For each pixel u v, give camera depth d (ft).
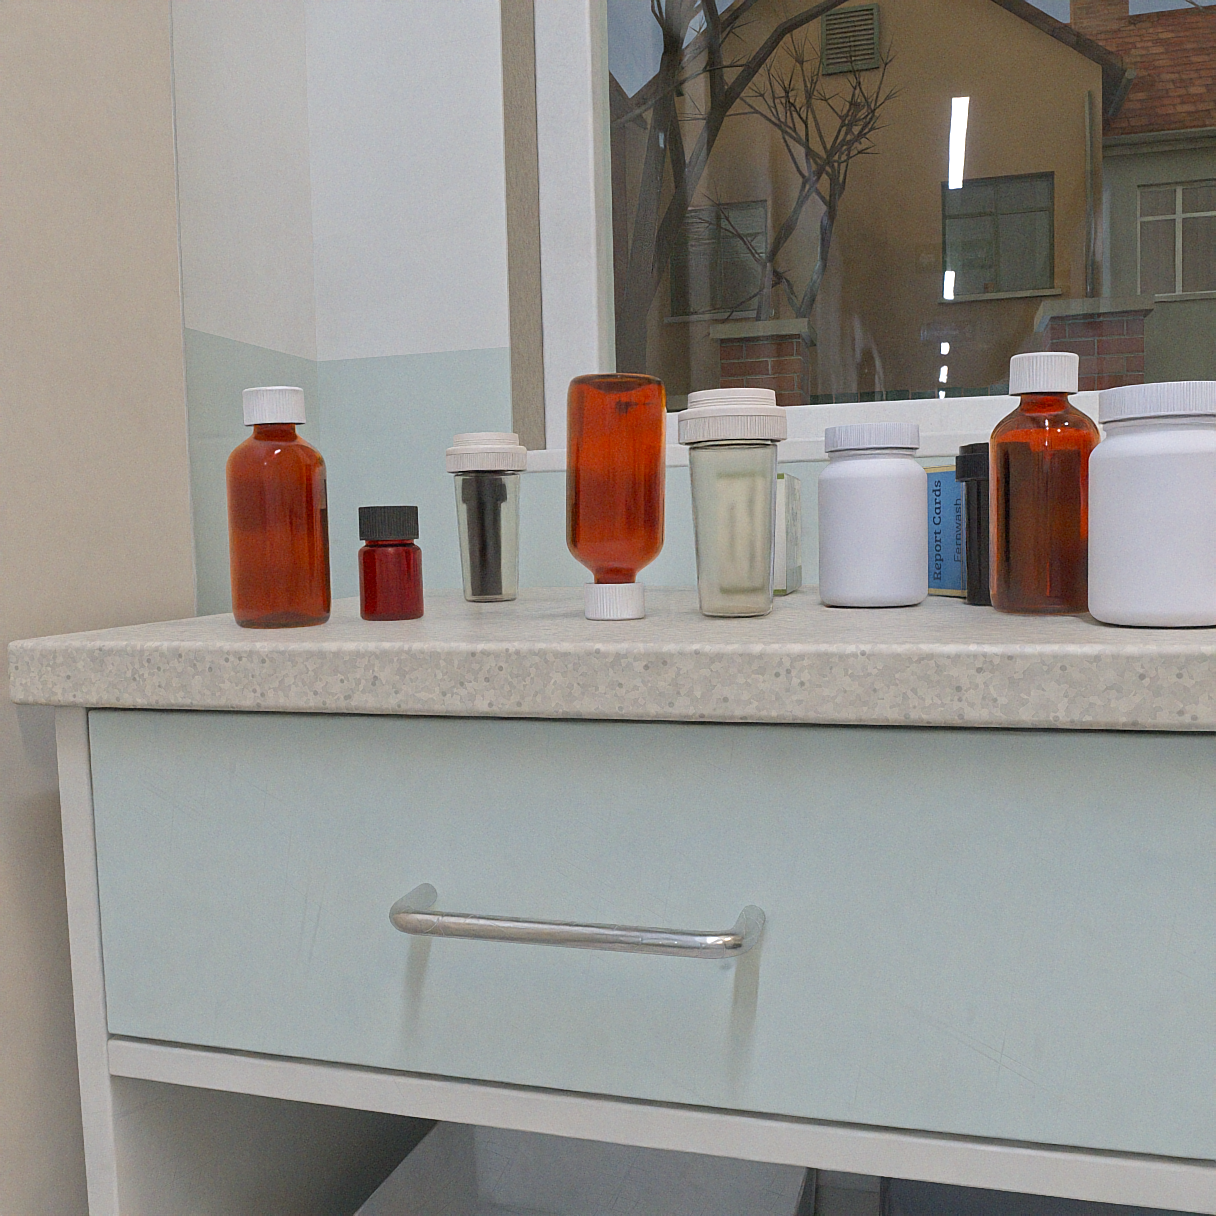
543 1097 1.595
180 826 1.720
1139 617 1.442
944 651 1.337
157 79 2.193
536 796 1.555
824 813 1.448
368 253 3.062
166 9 2.218
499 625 1.775
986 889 1.399
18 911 1.852
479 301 2.985
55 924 1.931
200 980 1.731
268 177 2.897
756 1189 2.621
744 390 1.709
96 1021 1.801
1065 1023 1.385
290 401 1.819
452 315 3.008
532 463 2.977
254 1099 2.197
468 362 3.006
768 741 1.461
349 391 3.108
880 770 1.424
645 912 1.524
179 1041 1.752
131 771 1.738
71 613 1.974
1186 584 1.413
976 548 1.907
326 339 3.115
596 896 1.542
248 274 2.812
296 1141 2.341
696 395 1.740
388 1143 2.736
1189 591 1.413
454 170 2.977
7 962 1.828
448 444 3.039
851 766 1.434
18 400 1.858
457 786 1.587
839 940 1.455
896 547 1.898
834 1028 1.465
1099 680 1.290
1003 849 1.390
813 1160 1.492
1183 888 1.336
